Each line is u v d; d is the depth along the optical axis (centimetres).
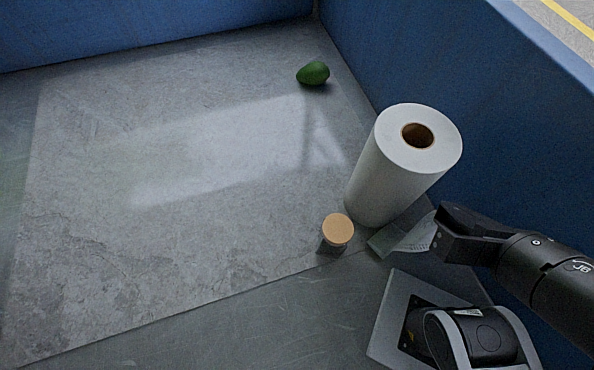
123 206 54.2
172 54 75.6
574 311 17.3
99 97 67.9
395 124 35.7
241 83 70.4
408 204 42.4
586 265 18.4
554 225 32.7
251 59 74.7
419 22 44.5
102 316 45.0
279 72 72.4
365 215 48.3
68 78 71.0
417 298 44.9
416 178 33.6
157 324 44.7
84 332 43.9
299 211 53.8
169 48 77.2
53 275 48.0
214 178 57.2
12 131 63.2
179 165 58.7
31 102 67.4
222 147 60.9
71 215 53.2
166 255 49.7
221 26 78.6
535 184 33.5
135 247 50.3
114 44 73.8
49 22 64.9
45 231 51.7
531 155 33.0
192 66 73.3
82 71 72.7
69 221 52.7
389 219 48.1
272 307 45.9
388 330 43.1
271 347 43.2
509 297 42.2
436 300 45.2
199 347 43.2
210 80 70.9
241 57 75.1
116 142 61.5
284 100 67.7
